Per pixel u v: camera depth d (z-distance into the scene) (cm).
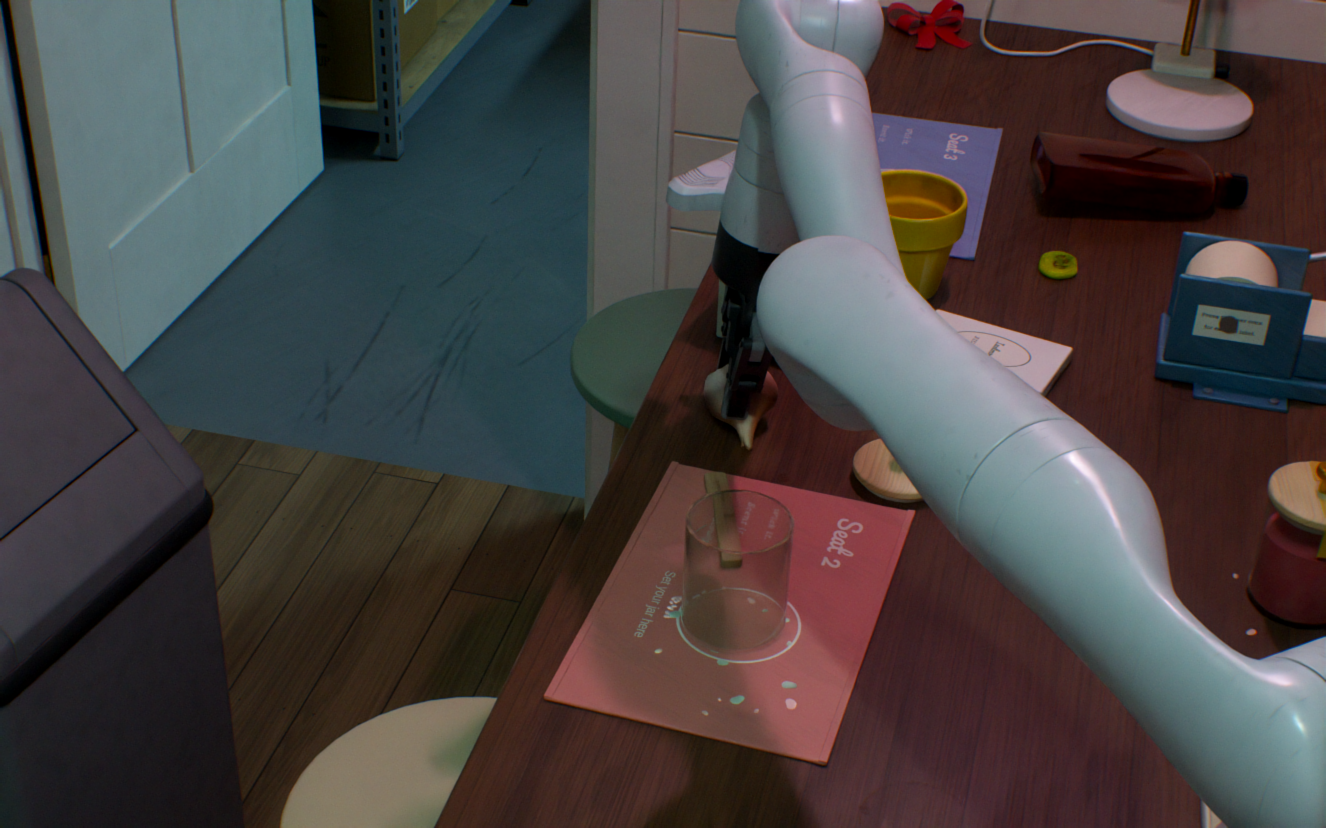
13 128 295.3
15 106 297.1
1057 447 103.0
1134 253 193.0
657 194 263.3
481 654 280.4
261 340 347.6
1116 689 97.0
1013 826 128.0
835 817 128.1
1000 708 137.4
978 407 106.8
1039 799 130.1
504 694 136.6
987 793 130.4
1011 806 129.5
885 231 129.7
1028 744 134.5
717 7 248.9
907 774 131.6
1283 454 164.9
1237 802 89.3
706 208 154.0
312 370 340.2
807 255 119.9
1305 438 167.1
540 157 411.3
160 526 197.0
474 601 290.1
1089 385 172.7
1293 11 231.9
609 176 264.1
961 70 228.1
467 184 399.9
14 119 297.4
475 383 338.8
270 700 270.7
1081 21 238.6
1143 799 130.5
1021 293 185.7
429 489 312.7
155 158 334.5
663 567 148.6
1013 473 102.9
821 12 140.3
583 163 409.7
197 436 322.4
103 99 314.7
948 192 183.4
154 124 332.0
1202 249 174.5
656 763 131.6
